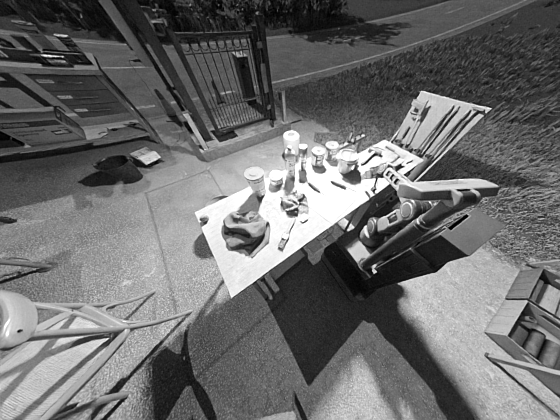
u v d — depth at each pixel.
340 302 1.400
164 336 1.266
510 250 1.728
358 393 1.114
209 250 1.650
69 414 0.895
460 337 1.302
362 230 1.043
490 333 1.288
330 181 1.148
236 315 1.335
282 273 1.518
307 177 1.168
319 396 1.100
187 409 1.077
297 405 1.079
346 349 1.228
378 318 1.342
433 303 1.420
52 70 1.871
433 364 1.208
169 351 1.219
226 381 1.133
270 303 1.386
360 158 1.439
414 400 1.113
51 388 0.826
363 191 1.097
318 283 1.484
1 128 2.049
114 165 2.124
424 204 0.602
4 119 2.037
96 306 1.060
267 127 2.782
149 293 1.375
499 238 1.802
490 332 1.288
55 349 0.890
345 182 1.145
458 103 1.518
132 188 2.124
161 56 1.751
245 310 1.355
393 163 1.404
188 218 1.871
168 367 1.176
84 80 2.008
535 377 1.223
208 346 1.229
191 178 2.255
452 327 1.333
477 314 1.393
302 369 1.164
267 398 1.093
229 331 1.277
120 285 1.468
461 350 1.261
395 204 2.046
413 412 1.088
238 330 1.280
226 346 1.228
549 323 1.320
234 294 0.719
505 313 1.347
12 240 1.717
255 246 0.846
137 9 1.552
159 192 2.094
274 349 1.220
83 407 0.935
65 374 0.845
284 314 1.342
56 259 1.607
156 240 1.709
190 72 1.943
